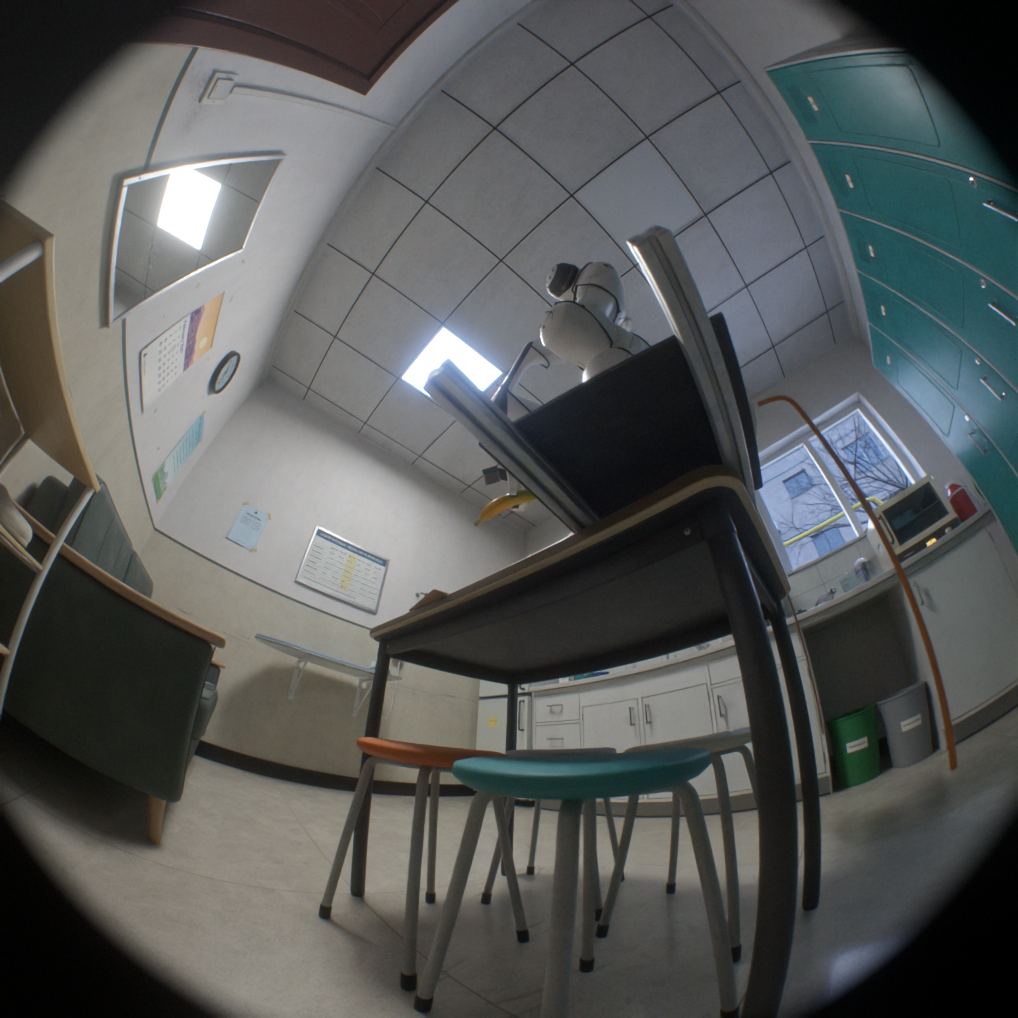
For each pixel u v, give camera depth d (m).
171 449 1.283
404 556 2.759
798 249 1.441
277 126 0.491
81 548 0.449
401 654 0.866
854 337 1.767
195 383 1.223
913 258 0.443
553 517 3.819
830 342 1.903
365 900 0.389
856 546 1.411
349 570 2.339
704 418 0.345
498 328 2.204
